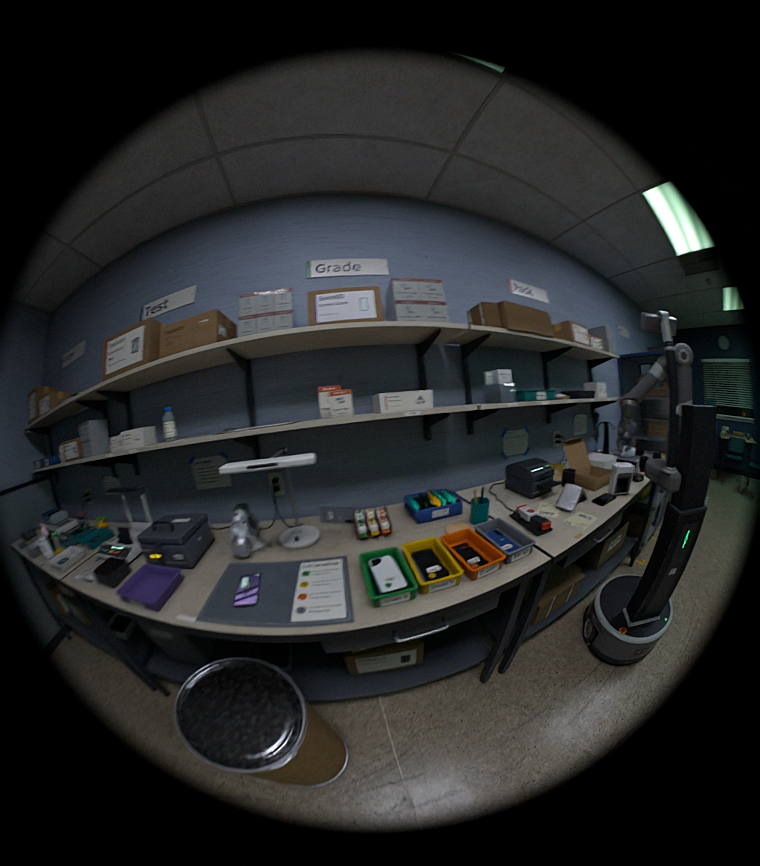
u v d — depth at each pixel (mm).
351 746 413
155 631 531
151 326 637
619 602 594
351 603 512
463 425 1196
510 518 822
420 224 1020
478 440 1223
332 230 948
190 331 676
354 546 801
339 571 654
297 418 1047
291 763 161
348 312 785
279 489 1050
